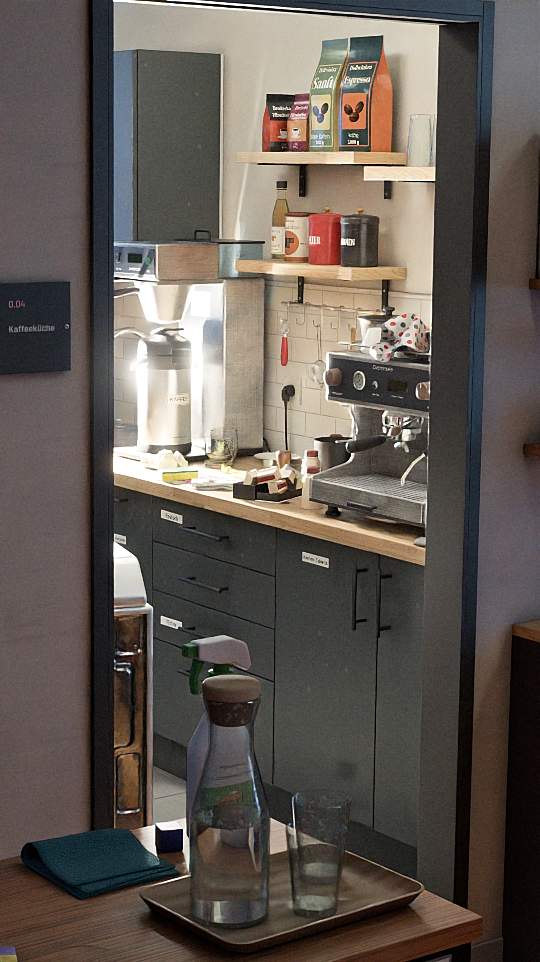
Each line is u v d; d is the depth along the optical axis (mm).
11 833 3511
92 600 3539
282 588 5010
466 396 4025
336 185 5614
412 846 4663
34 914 2264
